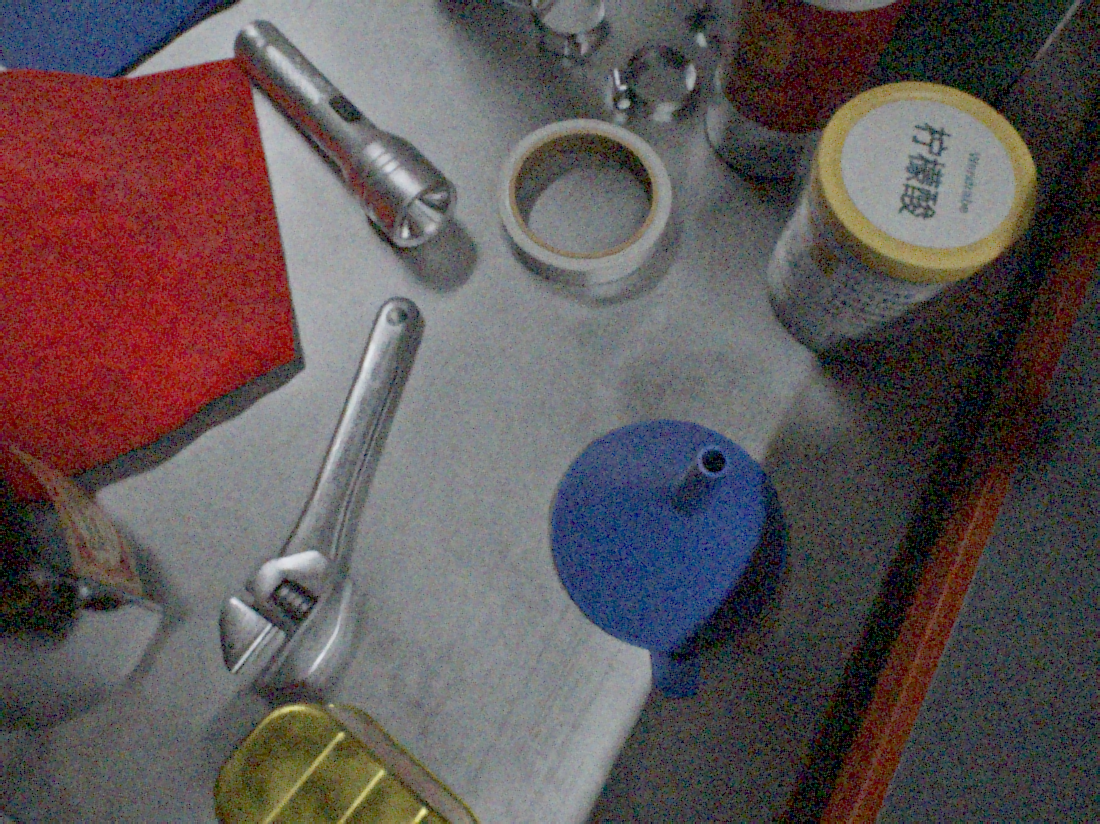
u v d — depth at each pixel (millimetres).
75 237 462
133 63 545
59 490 368
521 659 433
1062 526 449
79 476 460
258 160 520
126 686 426
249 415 472
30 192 460
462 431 471
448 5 564
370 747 346
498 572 447
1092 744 414
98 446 446
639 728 423
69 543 346
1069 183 752
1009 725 417
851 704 610
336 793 335
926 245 389
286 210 513
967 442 673
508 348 487
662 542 395
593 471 442
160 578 443
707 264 506
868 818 403
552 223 513
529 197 519
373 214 487
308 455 465
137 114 529
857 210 394
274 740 341
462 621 439
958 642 429
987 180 400
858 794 408
